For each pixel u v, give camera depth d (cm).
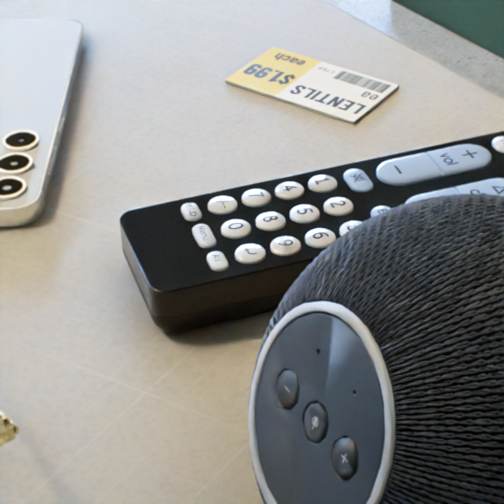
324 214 46.1
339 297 31.3
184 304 43.5
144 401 41.9
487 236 31.2
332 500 30.9
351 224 45.4
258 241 45.0
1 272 47.4
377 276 31.2
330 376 31.2
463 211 32.1
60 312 45.5
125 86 57.6
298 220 45.8
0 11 63.5
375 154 52.7
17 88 56.1
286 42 60.3
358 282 31.2
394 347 29.8
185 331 44.5
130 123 55.1
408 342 29.8
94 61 59.4
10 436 37.6
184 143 53.8
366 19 258.2
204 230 45.3
